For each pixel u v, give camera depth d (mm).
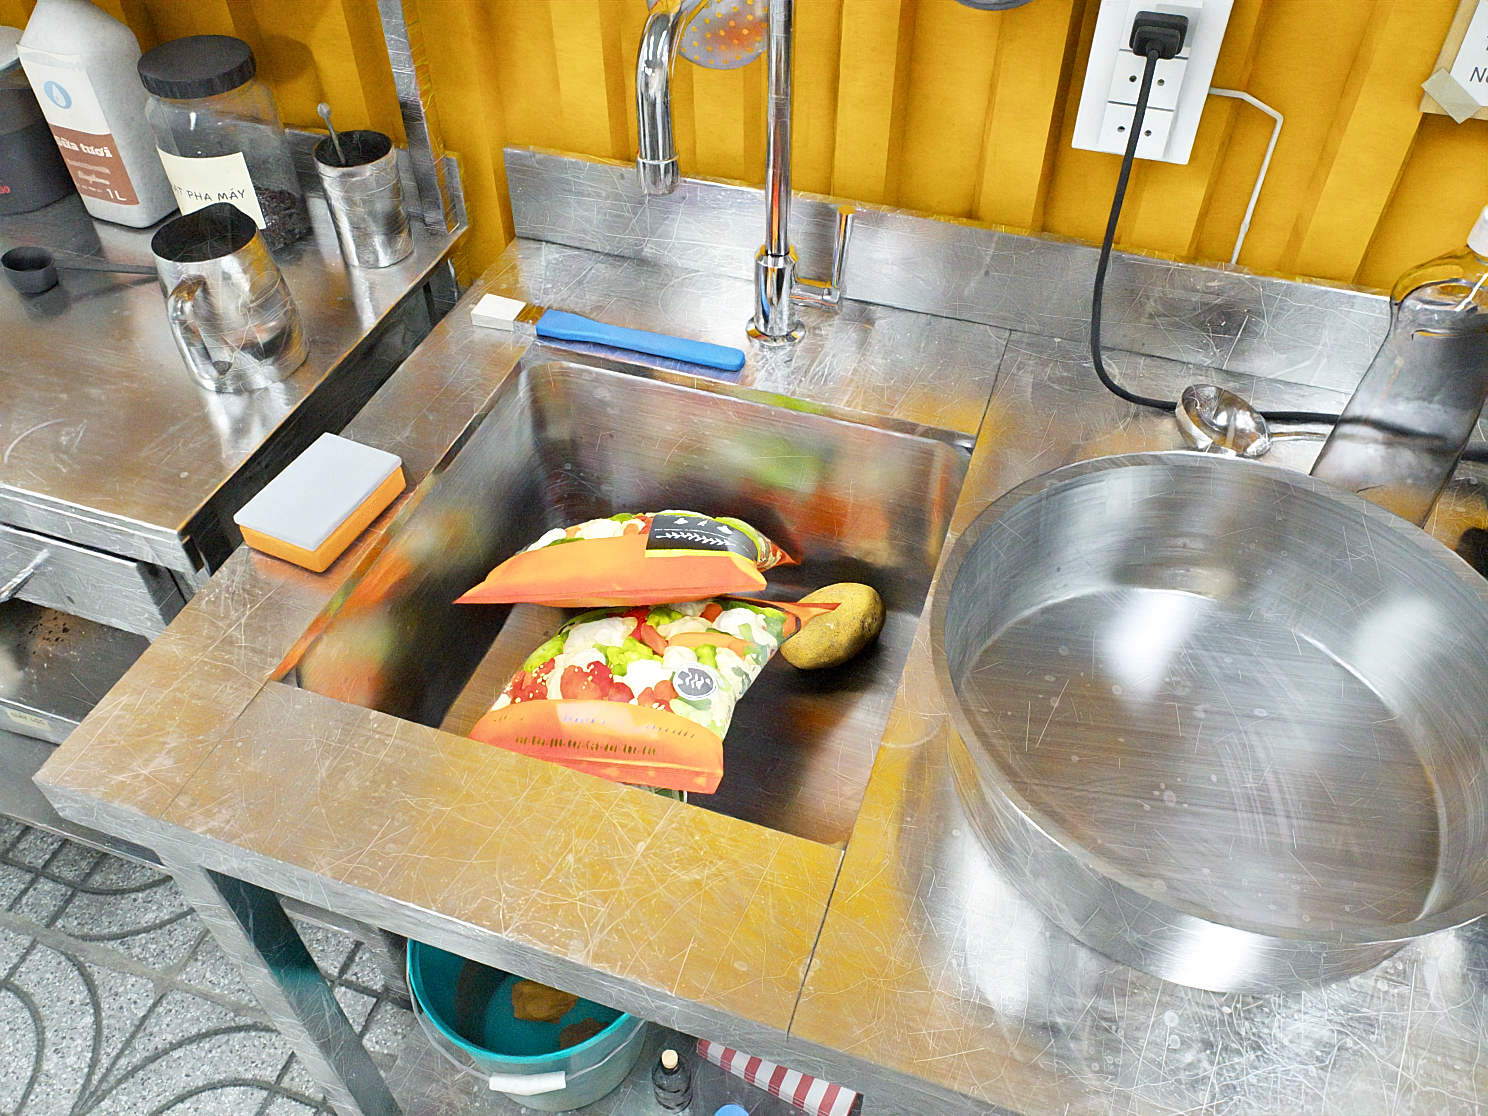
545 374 1016
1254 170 912
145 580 905
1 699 1220
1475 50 783
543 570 891
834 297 957
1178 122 848
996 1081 581
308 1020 983
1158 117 844
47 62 1023
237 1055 1433
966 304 1011
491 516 1008
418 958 1120
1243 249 957
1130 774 701
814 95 987
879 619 1027
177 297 866
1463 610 677
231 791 697
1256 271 915
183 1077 1415
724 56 898
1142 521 770
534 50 1043
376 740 722
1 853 1623
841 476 995
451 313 1035
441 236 1122
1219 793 692
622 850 669
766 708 1013
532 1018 1281
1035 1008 606
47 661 1254
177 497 873
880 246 1000
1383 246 919
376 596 858
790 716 1007
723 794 954
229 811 688
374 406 946
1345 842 670
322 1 1053
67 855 1621
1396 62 810
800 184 1048
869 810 687
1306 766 705
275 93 1166
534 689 899
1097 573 793
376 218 1050
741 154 1022
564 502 1123
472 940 650
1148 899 534
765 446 1000
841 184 1010
